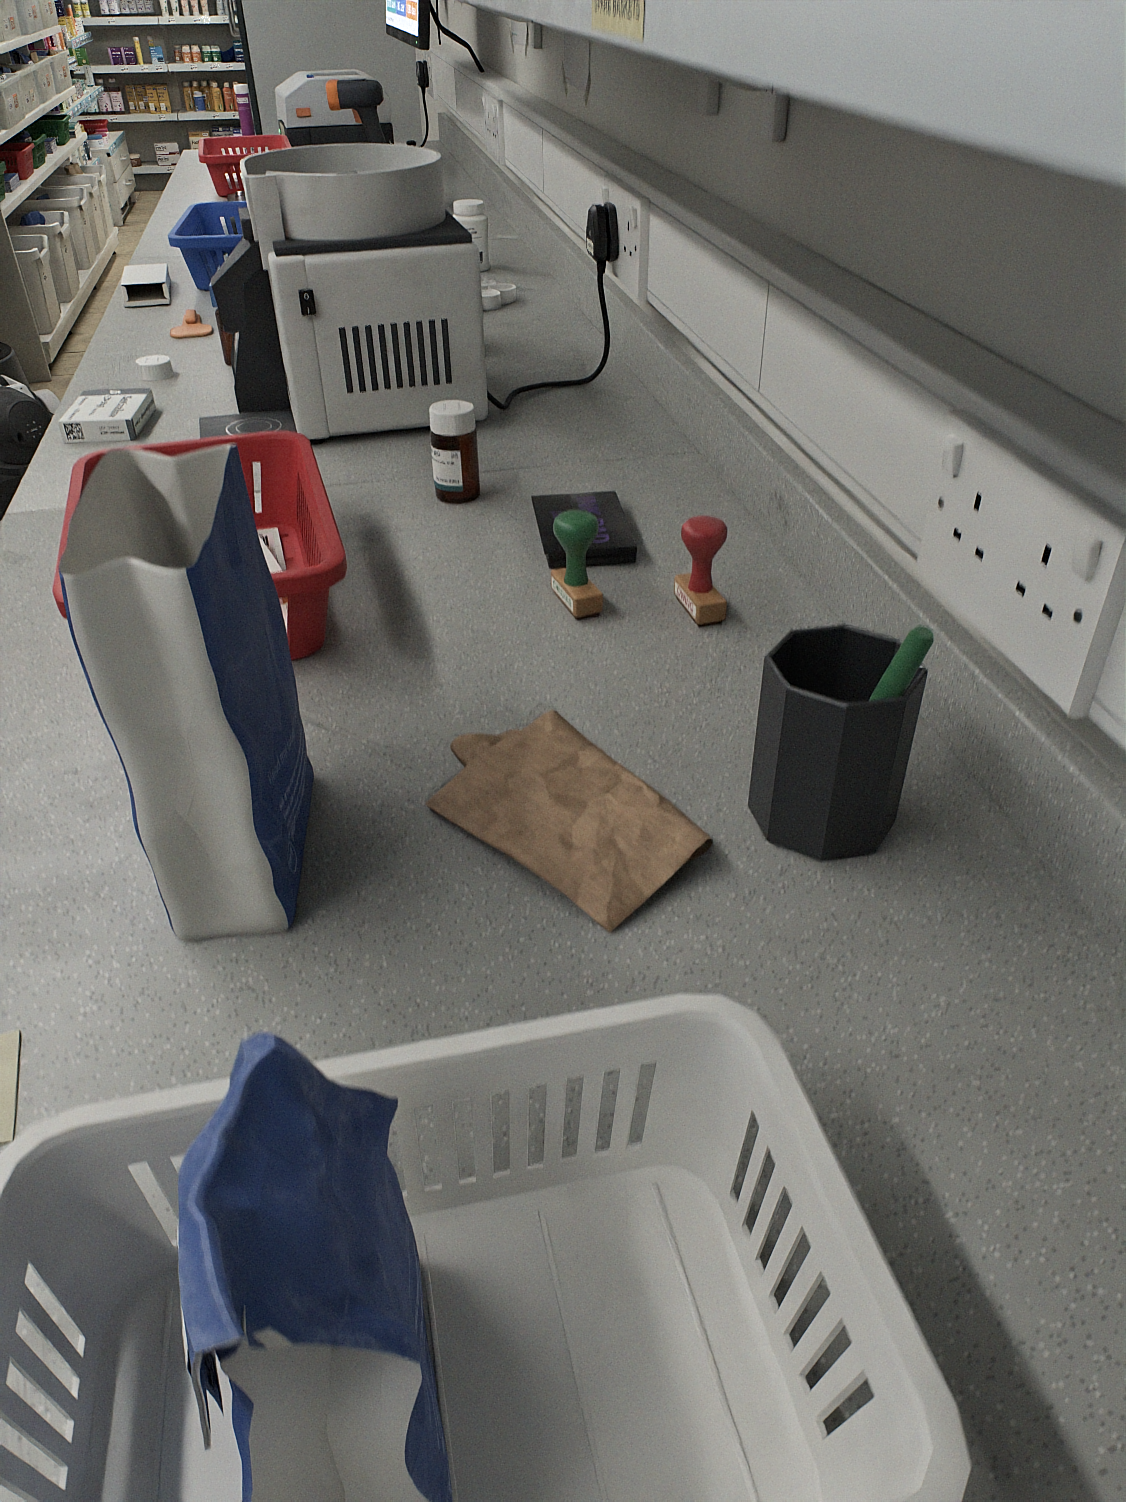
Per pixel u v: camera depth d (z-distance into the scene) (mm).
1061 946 524
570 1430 355
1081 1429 355
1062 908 545
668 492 970
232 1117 273
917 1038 481
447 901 555
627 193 1056
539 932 536
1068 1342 377
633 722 681
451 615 795
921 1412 291
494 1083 394
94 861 583
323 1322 255
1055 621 483
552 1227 410
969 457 533
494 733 674
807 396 730
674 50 375
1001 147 205
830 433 702
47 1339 346
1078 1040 480
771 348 779
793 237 826
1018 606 508
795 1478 343
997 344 590
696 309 928
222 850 512
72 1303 366
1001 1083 462
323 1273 263
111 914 551
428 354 1046
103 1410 361
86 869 578
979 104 210
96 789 633
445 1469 307
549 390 1200
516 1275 396
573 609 782
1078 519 459
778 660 565
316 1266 262
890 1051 476
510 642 763
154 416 1147
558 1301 387
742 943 528
